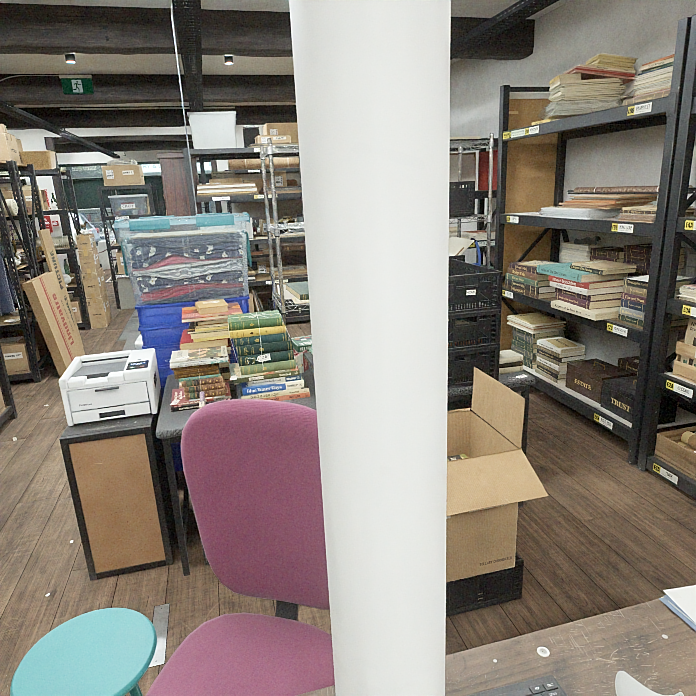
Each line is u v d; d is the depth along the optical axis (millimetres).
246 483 1495
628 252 3594
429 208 65
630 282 3243
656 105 2807
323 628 2152
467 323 2503
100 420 2424
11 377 5191
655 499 2902
